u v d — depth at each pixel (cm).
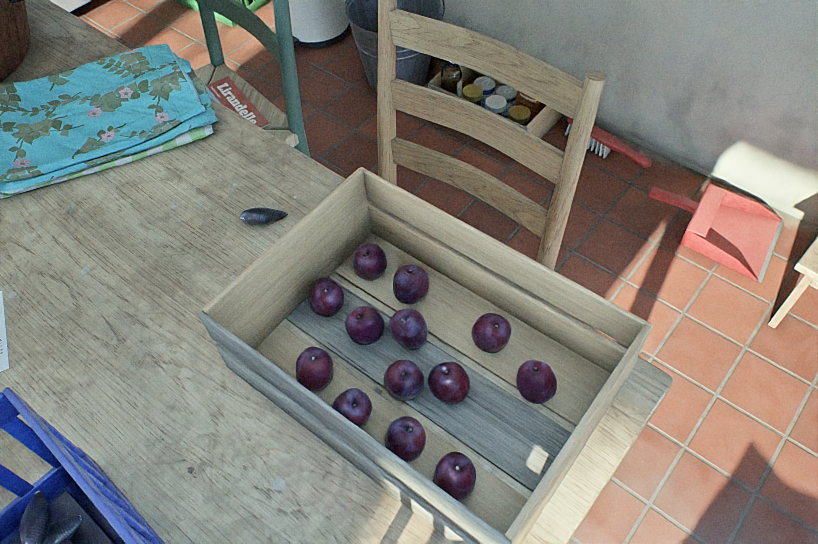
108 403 71.9
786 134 167.8
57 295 80.8
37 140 93.7
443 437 68.1
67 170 91.2
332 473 66.3
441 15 199.5
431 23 92.7
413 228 85.0
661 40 173.6
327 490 65.3
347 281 80.4
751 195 186.3
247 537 62.9
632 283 170.6
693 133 185.6
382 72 102.2
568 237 180.5
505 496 63.7
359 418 65.3
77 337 77.1
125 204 89.5
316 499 64.8
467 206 188.6
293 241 70.3
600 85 81.5
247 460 67.4
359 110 215.3
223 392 72.1
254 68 230.8
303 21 227.8
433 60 229.6
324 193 89.3
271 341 75.1
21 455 68.7
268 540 62.7
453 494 61.0
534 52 204.0
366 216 80.5
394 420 64.7
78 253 84.7
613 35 182.0
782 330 160.7
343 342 74.7
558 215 97.5
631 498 138.3
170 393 72.3
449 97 100.4
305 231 71.3
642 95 188.5
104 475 64.3
